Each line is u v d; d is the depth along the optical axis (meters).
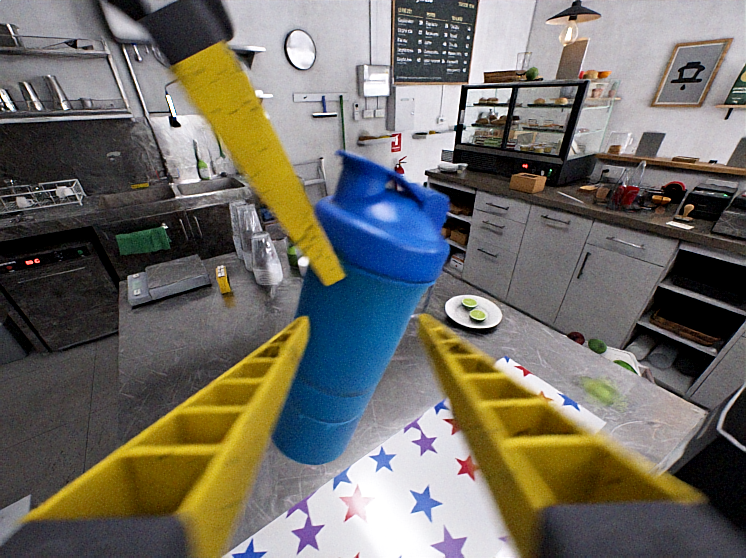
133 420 0.626
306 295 0.206
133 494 0.066
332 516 0.474
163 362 0.762
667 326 1.555
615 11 3.353
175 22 0.089
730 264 1.639
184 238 2.183
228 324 0.886
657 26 3.138
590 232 1.684
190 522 0.050
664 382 1.620
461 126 2.448
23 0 1.747
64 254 1.823
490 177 2.269
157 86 2.220
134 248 1.985
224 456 0.063
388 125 3.424
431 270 0.185
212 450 0.064
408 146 3.733
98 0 1.837
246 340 0.826
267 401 0.091
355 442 0.578
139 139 2.284
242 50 2.248
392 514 0.475
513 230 2.059
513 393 0.092
